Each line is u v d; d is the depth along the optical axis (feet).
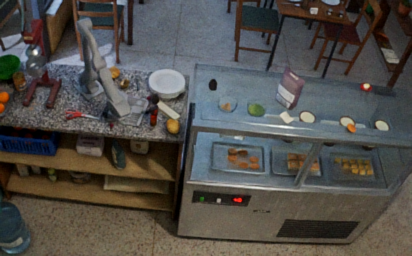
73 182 9.613
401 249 9.913
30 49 6.859
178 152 8.320
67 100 7.767
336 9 12.622
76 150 8.734
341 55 15.177
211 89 6.931
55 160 8.483
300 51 14.959
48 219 9.338
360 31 16.565
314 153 7.020
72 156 8.616
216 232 9.144
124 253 9.080
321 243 9.856
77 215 9.541
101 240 9.208
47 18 12.124
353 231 9.157
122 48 13.817
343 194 7.930
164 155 8.963
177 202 10.177
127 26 14.677
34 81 7.890
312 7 12.461
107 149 8.867
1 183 8.928
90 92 7.886
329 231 9.123
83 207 9.711
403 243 10.043
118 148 8.186
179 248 9.356
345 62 14.019
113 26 12.207
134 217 9.738
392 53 13.920
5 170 9.107
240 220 8.709
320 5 12.628
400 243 10.037
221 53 14.264
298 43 15.281
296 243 9.790
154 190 9.498
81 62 13.118
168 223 9.756
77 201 9.795
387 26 17.273
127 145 9.011
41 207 9.518
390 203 10.891
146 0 15.969
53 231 9.153
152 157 8.886
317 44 15.421
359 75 14.519
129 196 9.585
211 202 8.123
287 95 6.749
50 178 9.428
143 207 9.472
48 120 7.379
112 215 9.688
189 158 7.103
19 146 8.270
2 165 8.902
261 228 8.980
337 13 12.298
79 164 8.508
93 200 9.373
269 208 8.322
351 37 13.400
